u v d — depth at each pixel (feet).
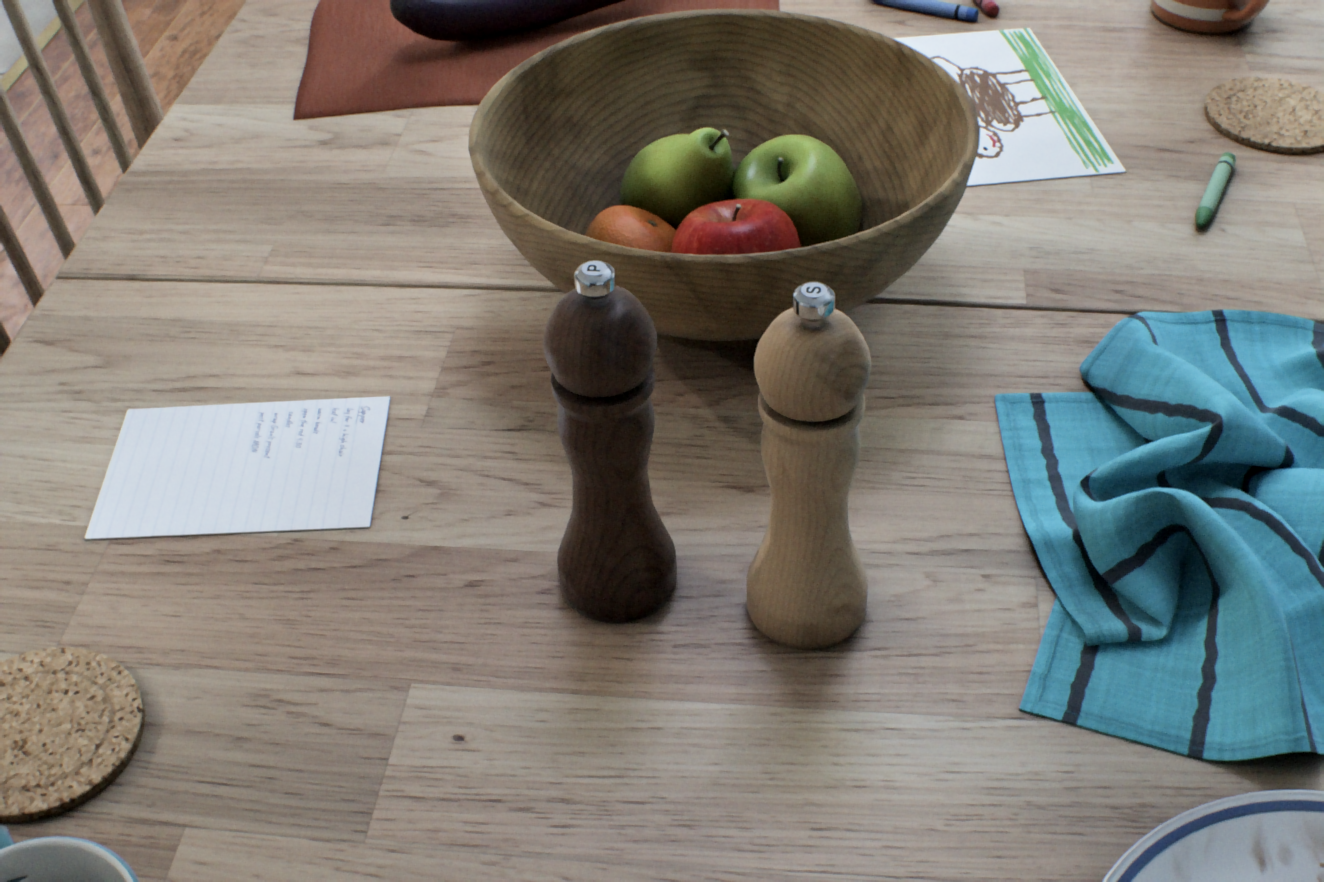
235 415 3.010
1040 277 3.249
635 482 2.469
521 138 3.214
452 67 3.997
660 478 2.842
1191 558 2.612
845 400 2.252
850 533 2.503
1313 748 2.293
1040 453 2.847
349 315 3.237
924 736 2.397
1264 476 2.707
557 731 2.431
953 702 2.443
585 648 2.554
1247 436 2.664
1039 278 3.246
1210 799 2.287
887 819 2.289
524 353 3.122
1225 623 2.455
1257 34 4.015
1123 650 2.499
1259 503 2.614
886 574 2.649
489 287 3.297
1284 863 2.162
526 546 2.729
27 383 3.117
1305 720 2.309
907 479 2.817
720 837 2.278
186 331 3.221
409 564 2.707
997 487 2.793
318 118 3.841
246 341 3.187
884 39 3.248
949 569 2.652
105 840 2.304
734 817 2.303
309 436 2.956
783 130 3.400
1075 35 4.025
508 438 2.937
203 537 2.773
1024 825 2.270
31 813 2.321
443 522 2.779
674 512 2.777
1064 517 2.715
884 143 3.278
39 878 1.949
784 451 2.328
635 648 2.550
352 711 2.473
